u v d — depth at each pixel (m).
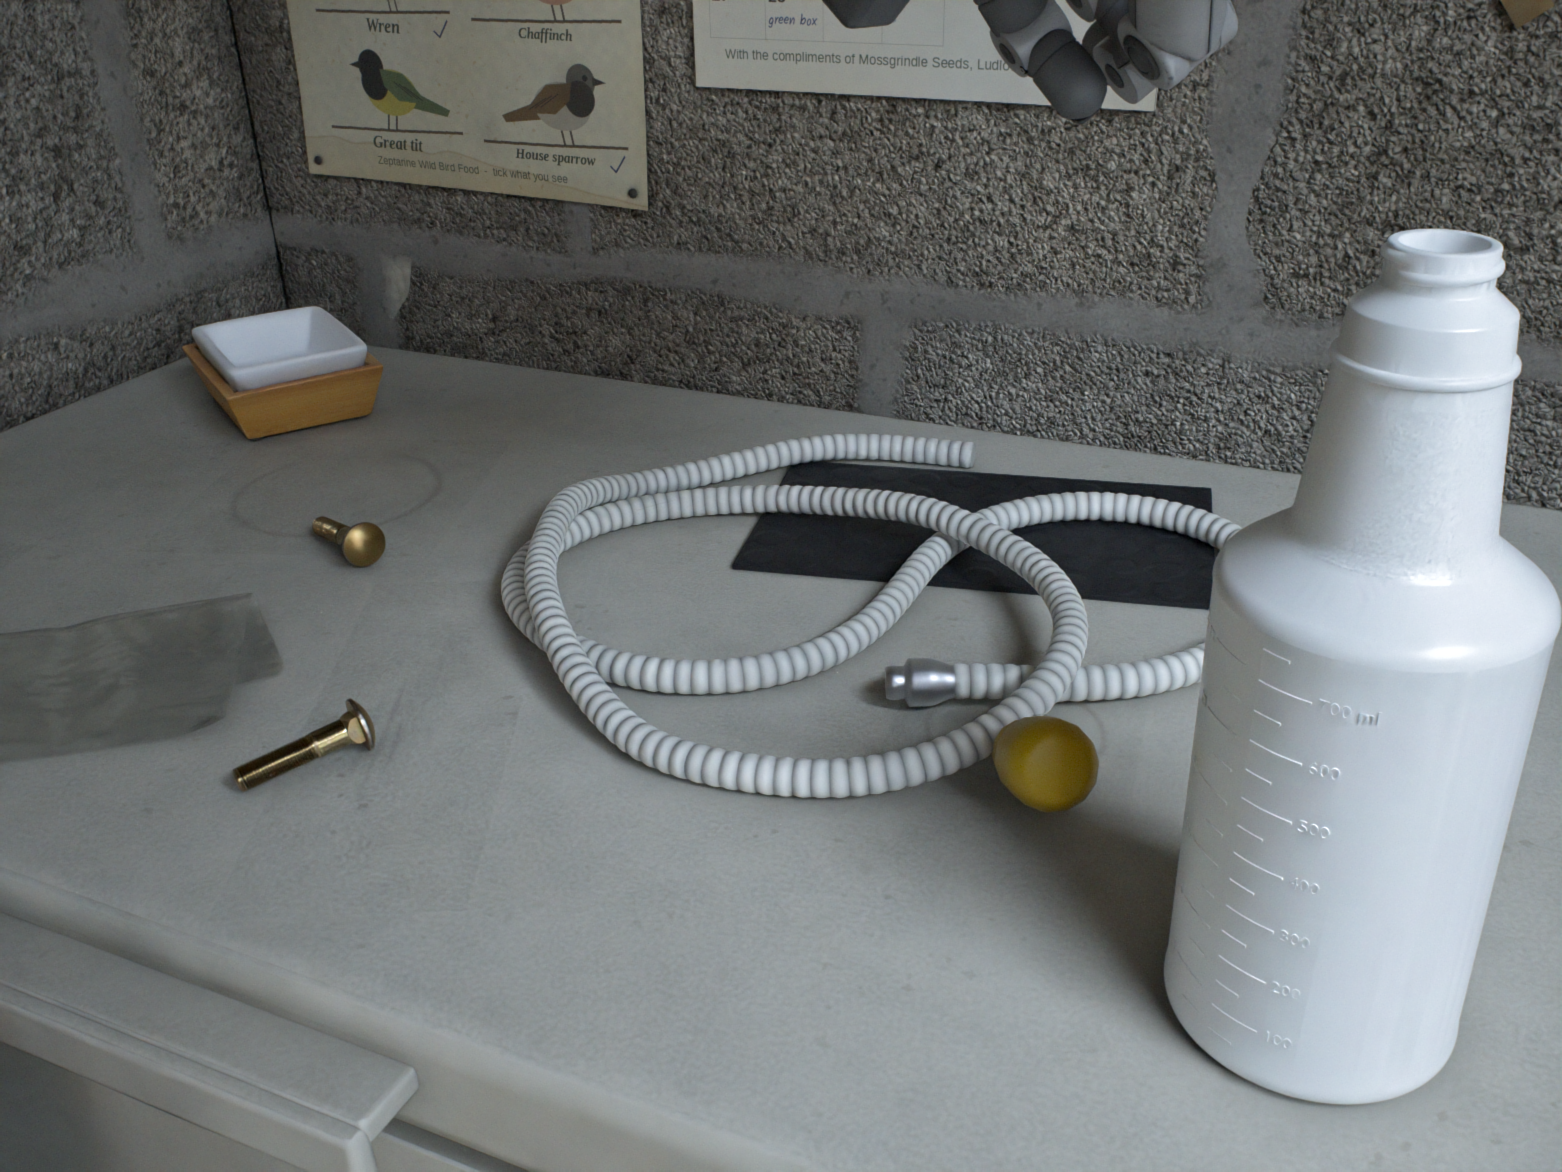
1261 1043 0.412
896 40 0.880
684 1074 0.434
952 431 0.882
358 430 0.914
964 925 0.488
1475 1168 0.396
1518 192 0.777
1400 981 0.391
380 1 1.026
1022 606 0.684
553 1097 0.440
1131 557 0.720
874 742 0.587
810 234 0.966
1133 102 0.530
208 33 1.076
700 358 1.048
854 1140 0.410
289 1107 0.453
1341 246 0.827
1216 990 0.418
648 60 0.960
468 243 1.089
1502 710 0.354
